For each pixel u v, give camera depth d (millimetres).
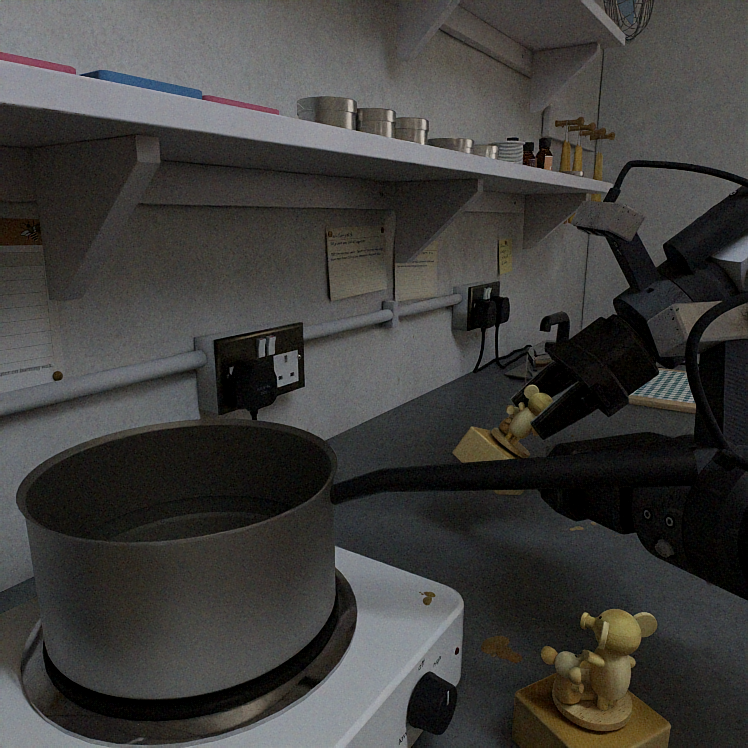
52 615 315
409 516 681
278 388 760
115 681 305
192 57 639
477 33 1110
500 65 1262
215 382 684
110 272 595
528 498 724
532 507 702
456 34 1066
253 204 709
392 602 412
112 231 475
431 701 351
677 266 567
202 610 298
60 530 387
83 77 345
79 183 467
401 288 1044
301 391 865
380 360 1027
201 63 650
